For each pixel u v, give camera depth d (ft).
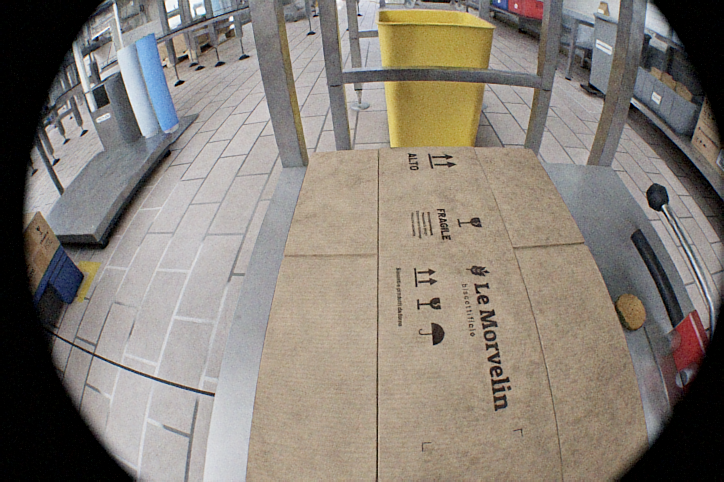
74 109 5.186
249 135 3.813
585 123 3.810
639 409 0.534
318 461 0.581
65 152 5.197
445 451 0.587
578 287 0.878
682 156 3.306
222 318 1.947
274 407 0.684
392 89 2.607
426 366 0.758
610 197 1.453
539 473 0.497
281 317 0.883
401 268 0.993
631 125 3.920
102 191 2.761
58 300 1.938
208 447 0.710
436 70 2.064
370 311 0.889
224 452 0.707
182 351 1.742
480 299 0.891
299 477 0.547
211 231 2.569
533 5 6.177
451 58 2.350
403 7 14.278
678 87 2.858
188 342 1.797
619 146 3.373
